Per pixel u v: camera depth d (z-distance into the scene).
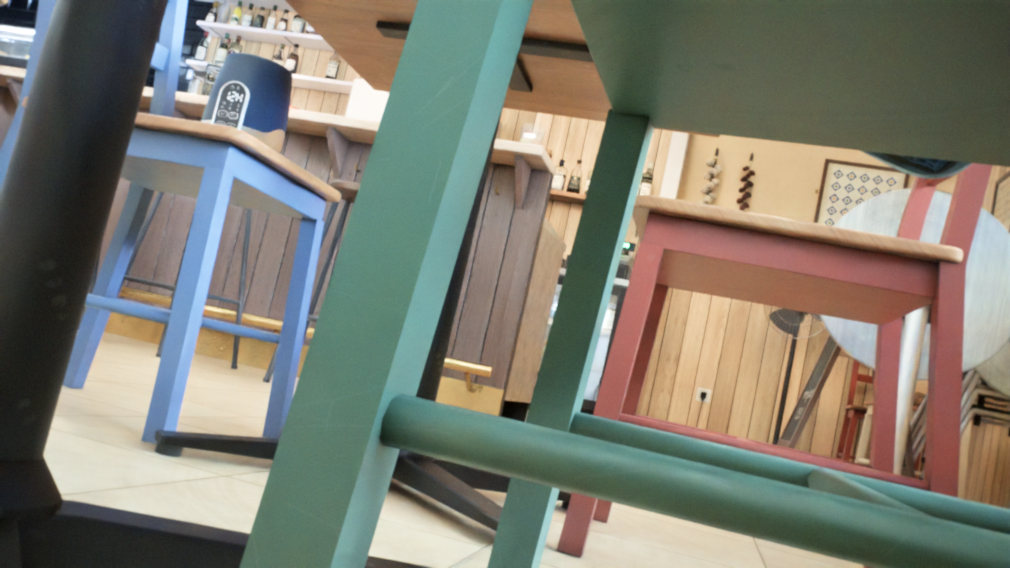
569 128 6.016
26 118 0.545
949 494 0.997
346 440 0.283
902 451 2.562
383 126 0.302
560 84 1.536
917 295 1.054
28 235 0.531
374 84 1.775
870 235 1.051
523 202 3.626
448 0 0.305
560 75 1.492
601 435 0.609
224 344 3.861
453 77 0.298
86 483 0.877
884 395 1.324
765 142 5.691
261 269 3.866
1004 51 0.417
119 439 1.182
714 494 0.259
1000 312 2.641
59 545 0.548
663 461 0.268
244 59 1.487
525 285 3.579
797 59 0.475
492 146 1.363
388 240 0.293
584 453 0.272
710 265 1.157
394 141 0.299
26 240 0.531
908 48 0.435
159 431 1.153
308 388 0.290
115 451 1.087
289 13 6.676
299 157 3.910
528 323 3.753
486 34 0.298
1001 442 4.087
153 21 0.574
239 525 0.842
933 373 1.031
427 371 1.306
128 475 0.960
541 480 0.277
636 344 1.092
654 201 1.100
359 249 0.295
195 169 1.304
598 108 1.619
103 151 0.553
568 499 1.449
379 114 5.694
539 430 0.280
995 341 2.635
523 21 0.325
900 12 0.402
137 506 0.828
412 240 0.290
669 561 1.176
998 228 2.671
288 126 3.858
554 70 1.475
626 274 5.259
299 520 0.281
